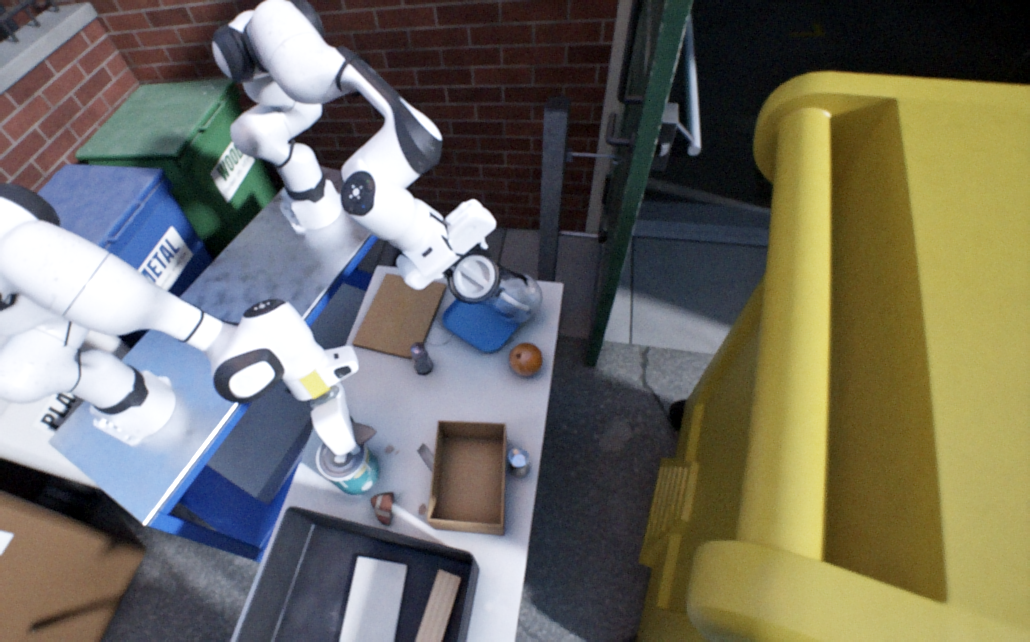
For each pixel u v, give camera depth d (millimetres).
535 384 1087
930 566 356
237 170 1967
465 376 1129
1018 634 313
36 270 590
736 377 1087
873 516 446
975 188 528
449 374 1139
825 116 688
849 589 347
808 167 632
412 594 881
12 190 652
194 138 1702
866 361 539
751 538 417
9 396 839
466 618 770
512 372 1114
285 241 1460
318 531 976
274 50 784
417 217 763
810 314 511
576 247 2245
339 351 866
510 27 1599
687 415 1436
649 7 1202
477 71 1760
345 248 1398
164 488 1062
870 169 663
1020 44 2538
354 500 1007
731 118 2576
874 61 2656
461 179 2212
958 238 496
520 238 2336
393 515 976
